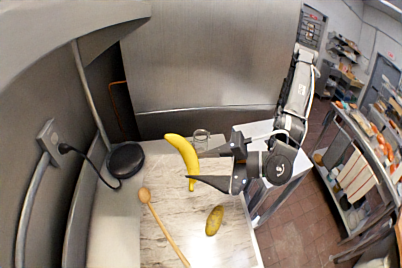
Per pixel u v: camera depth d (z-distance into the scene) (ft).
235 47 1.932
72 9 0.181
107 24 0.382
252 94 2.475
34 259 0.317
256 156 1.055
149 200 1.515
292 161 0.768
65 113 1.258
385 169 1.600
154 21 1.545
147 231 1.302
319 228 3.520
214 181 1.130
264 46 1.954
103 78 2.264
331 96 10.096
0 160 0.272
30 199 0.520
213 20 1.658
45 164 0.802
